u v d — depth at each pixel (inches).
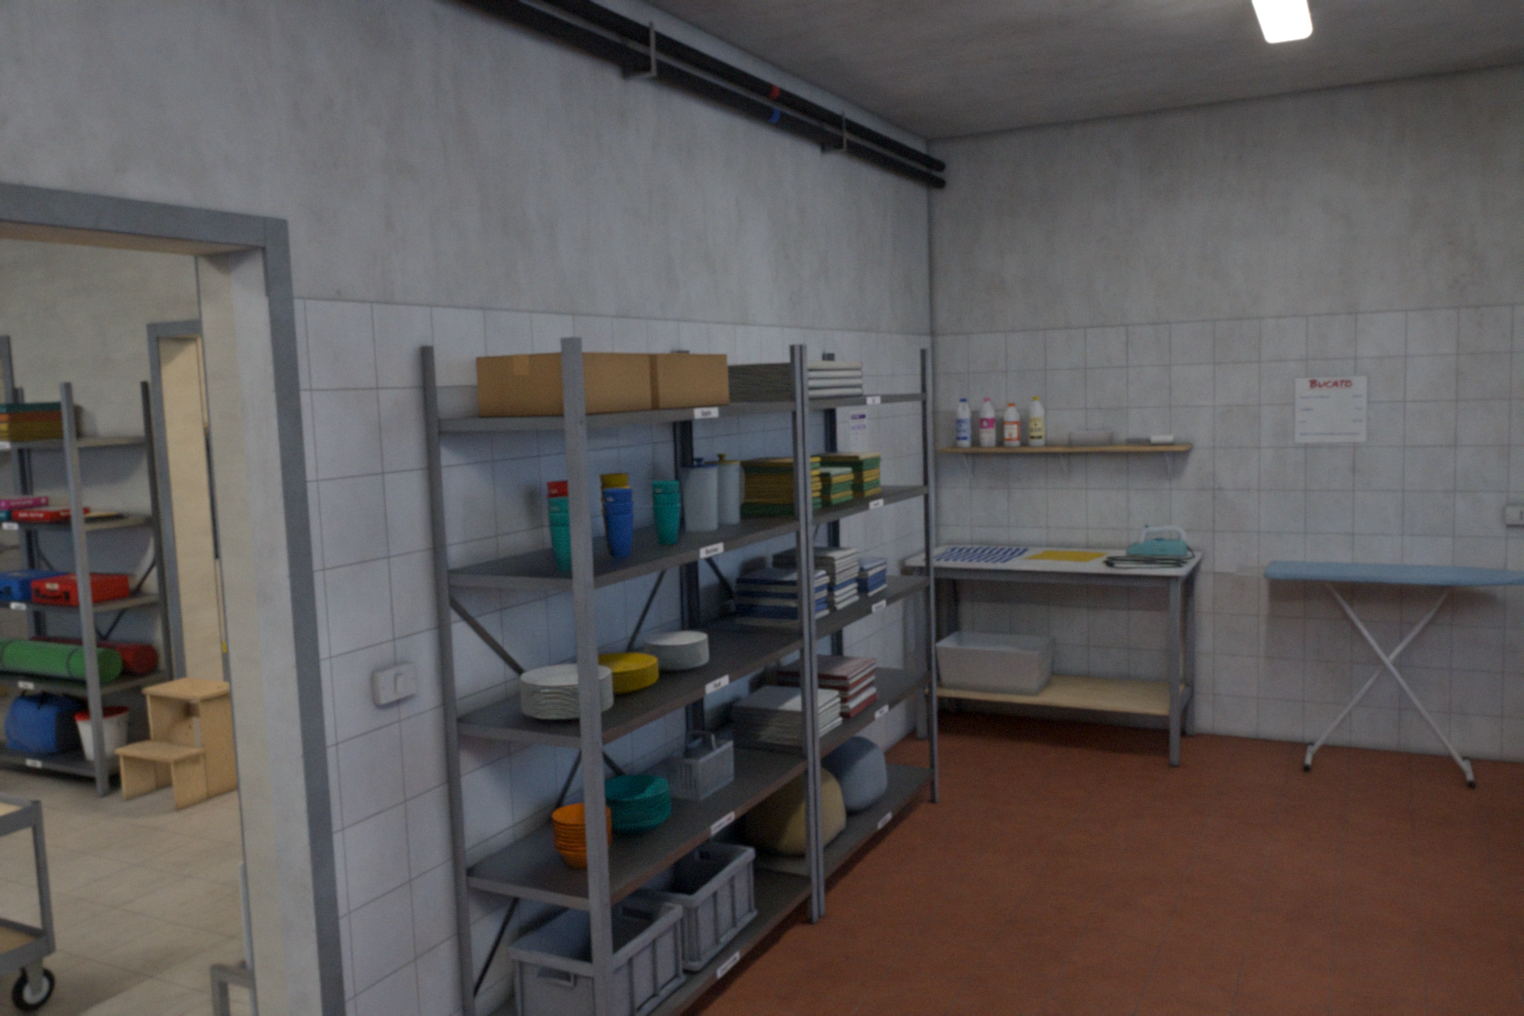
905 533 238.33
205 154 95.93
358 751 110.92
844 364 170.71
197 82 95.19
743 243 176.80
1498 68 201.76
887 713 230.92
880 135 214.12
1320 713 224.55
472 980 122.89
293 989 108.82
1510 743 211.14
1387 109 209.63
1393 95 209.00
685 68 161.47
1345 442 217.87
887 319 228.70
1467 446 209.34
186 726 228.22
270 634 105.29
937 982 141.51
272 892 108.71
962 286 246.90
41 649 228.78
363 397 110.87
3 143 81.89
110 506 235.72
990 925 155.71
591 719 112.59
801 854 166.35
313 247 105.74
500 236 128.12
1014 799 201.72
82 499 239.39
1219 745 226.64
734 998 139.51
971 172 243.59
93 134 87.59
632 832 131.19
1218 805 195.53
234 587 106.73
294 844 106.74
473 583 117.49
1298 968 141.72
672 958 130.61
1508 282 204.30
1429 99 206.67
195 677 232.31
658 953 128.03
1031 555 233.83
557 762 137.94
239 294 102.60
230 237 97.56
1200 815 191.44
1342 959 143.48
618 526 124.98
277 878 108.22
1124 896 162.88
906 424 237.97
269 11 101.23
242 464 104.63
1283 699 227.21
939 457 252.72
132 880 180.79
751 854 146.15
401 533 115.42
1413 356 211.60
